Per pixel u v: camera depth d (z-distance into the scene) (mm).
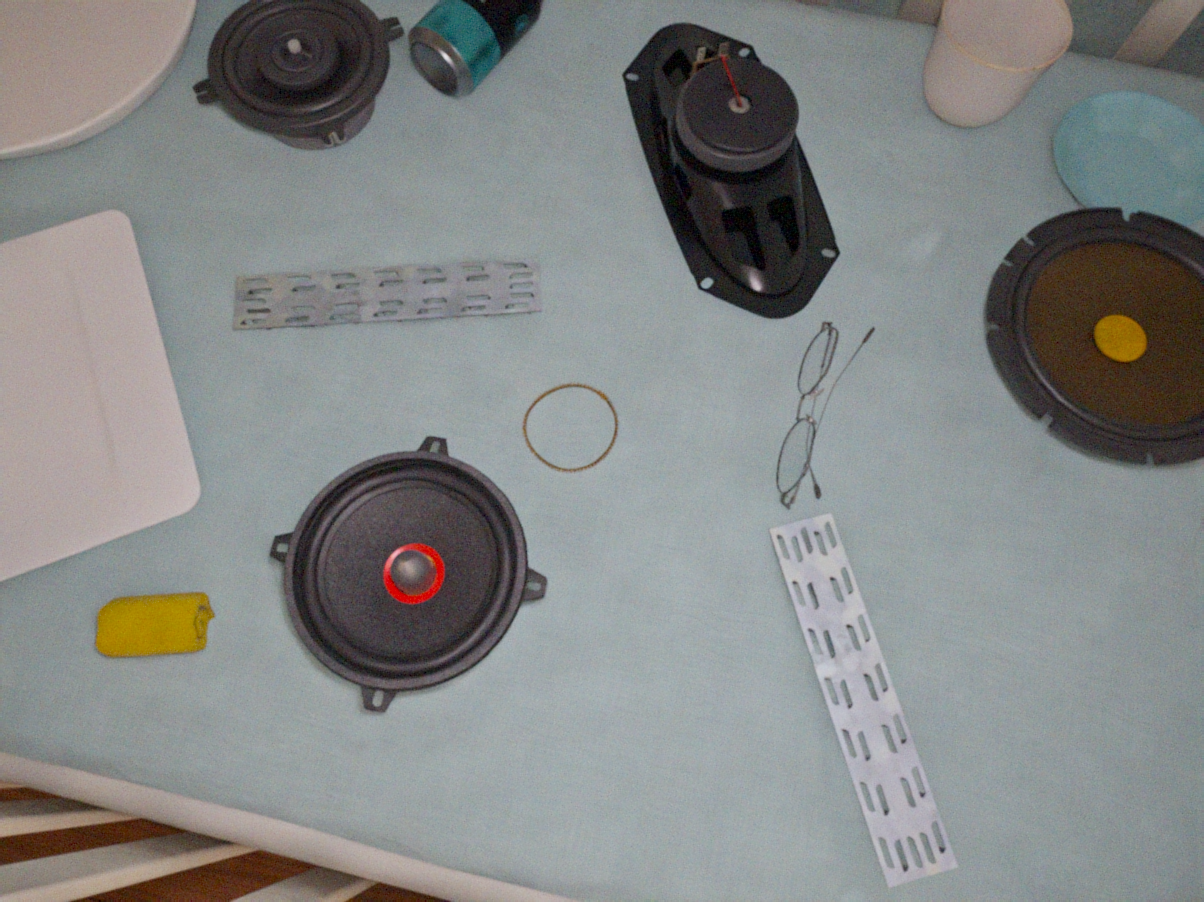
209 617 520
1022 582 539
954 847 489
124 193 628
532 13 645
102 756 502
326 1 615
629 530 548
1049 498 557
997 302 539
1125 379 535
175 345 588
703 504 554
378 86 597
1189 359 536
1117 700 516
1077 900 481
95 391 566
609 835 490
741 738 507
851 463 564
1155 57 696
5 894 350
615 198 629
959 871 485
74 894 395
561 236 619
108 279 588
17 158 637
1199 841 491
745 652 524
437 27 606
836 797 497
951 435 571
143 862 457
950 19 621
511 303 588
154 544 543
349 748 504
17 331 581
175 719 509
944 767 503
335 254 613
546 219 623
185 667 518
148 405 558
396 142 644
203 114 651
